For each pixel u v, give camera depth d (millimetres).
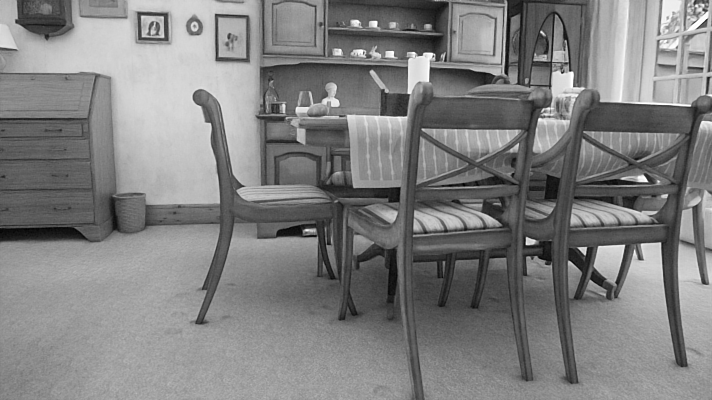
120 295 2030
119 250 2710
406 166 1283
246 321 1804
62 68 3093
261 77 3215
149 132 3269
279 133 2974
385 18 3459
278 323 1793
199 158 3365
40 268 2353
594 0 3423
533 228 1558
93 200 2848
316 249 2812
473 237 1413
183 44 3227
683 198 1496
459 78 3643
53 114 2721
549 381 1404
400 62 3267
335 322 1811
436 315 1887
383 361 1522
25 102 2721
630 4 3345
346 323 1804
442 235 1377
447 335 1712
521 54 3376
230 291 2112
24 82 2781
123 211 3091
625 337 1691
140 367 1448
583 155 1638
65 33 3064
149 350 1557
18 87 2759
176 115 3289
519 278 1450
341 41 3421
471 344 1643
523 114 1328
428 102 1194
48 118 2713
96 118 2856
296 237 3084
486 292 2145
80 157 2785
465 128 1260
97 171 2866
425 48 3554
